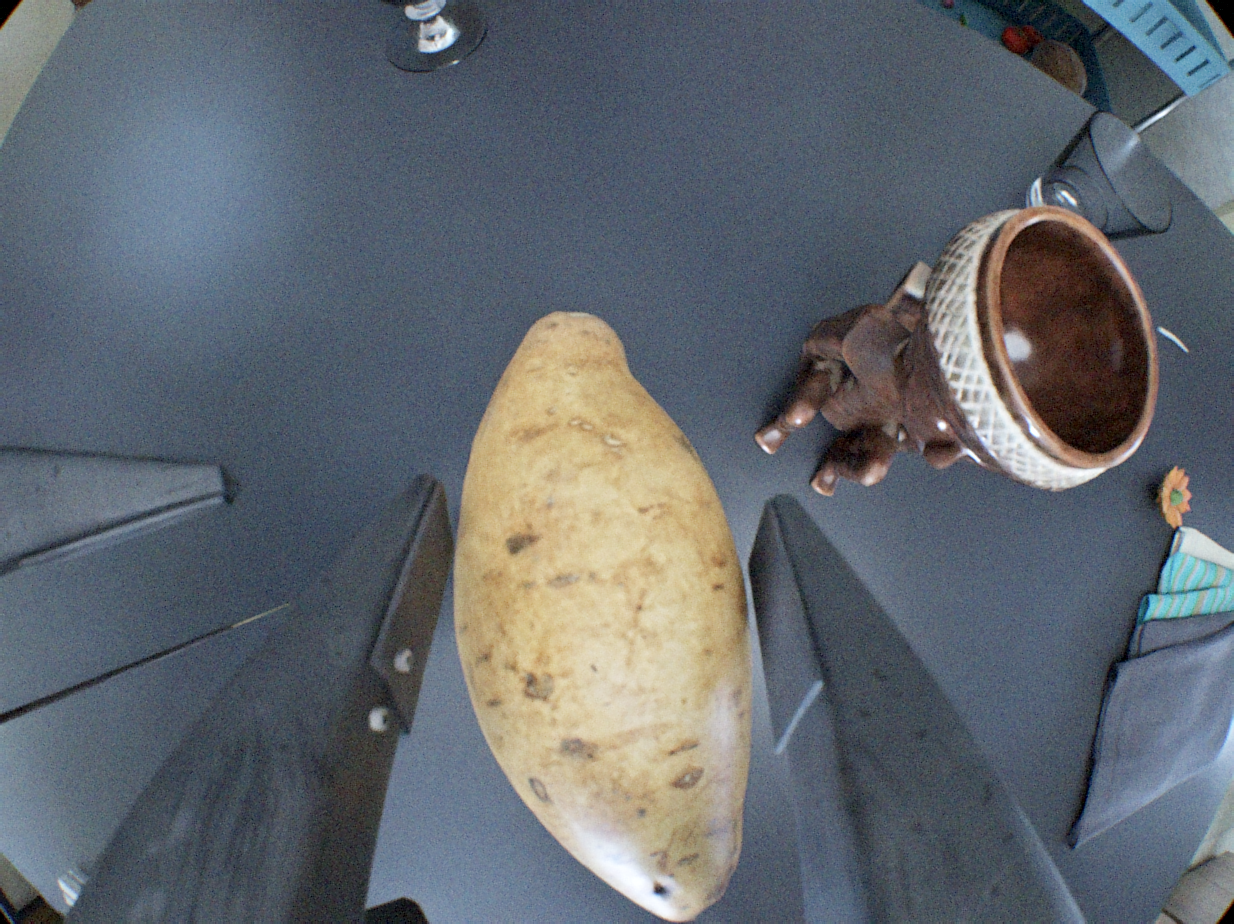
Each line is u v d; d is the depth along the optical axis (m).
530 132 0.319
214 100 0.314
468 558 0.099
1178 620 0.302
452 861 0.311
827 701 0.066
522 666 0.087
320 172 0.316
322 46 0.317
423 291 0.316
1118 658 0.323
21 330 0.307
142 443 0.310
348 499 0.313
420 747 0.312
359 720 0.061
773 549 0.090
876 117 0.324
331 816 0.050
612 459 0.092
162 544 0.309
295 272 0.314
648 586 0.086
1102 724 0.319
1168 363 0.329
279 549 0.312
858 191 0.323
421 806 0.311
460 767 0.312
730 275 0.320
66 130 0.310
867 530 0.319
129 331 0.311
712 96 0.322
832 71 0.324
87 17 0.311
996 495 0.322
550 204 0.318
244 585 0.311
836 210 0.322
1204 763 0.296
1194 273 0.332
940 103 0.326
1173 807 0.325
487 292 0.317
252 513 0.312
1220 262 0.335
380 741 0.067
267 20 0.316
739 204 0.321
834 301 0.321
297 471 0.313
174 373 0.311
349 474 0.313
